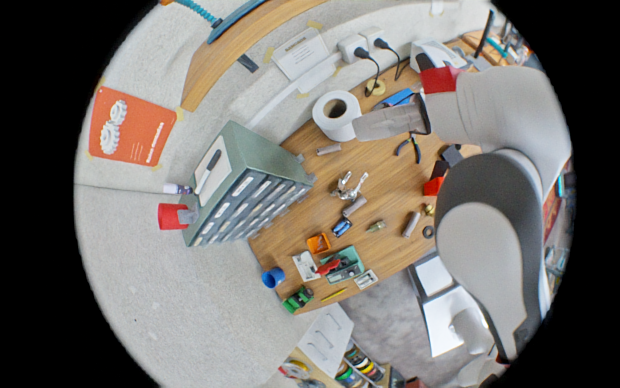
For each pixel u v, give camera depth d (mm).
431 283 924
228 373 182
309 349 692
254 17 75
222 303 381
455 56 281
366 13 244
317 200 576
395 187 492
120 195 193
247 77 311
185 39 112
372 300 1290
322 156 581
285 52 298
